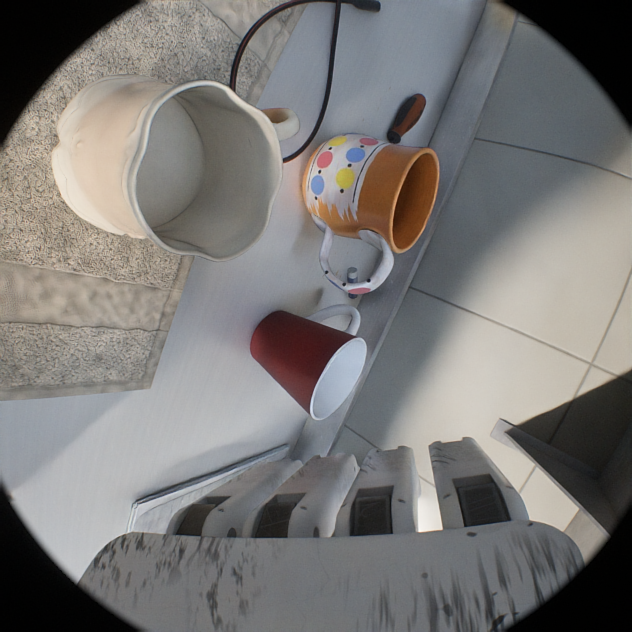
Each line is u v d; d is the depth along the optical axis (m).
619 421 0.334
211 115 0.141
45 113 0.126
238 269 0.278
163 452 0.295
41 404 0.185
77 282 0.175
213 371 0.306
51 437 0.198
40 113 0.124
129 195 0.098
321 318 0.350
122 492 0.271
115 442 0.245
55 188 0.146
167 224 0.171
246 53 0.194
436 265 0.469
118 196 0.107
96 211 0.141
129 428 0.252
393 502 0.057
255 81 0.209
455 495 0.054
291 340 0.298
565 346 0.375
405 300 0.488
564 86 0.388
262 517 0.063
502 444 0.401
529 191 0.410
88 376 0.203
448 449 0.084
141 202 0.177
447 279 0.459
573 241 0.379
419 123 0.422
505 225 0.424
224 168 0.164
